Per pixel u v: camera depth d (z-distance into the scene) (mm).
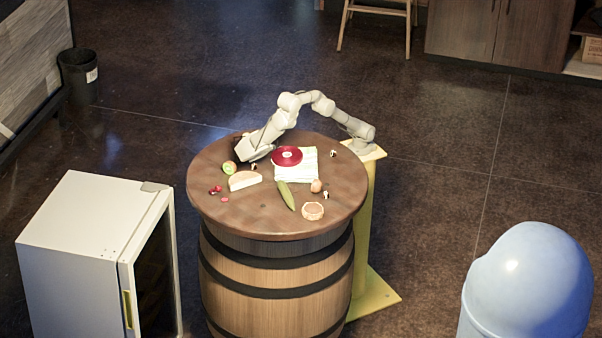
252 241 3692
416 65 6473
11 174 5366
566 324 3346
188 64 6401
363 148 4147
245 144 3730
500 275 3342
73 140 5651
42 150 5561
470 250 4947
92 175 3942
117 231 3660
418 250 4937
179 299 4243
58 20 5804
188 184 3787
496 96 6181
